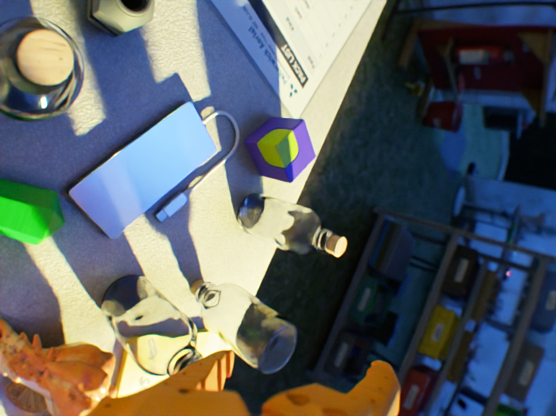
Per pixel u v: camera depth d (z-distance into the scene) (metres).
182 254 0.250
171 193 0.230
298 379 1.981
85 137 0.180
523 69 1.801
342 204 1.864
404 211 2.634
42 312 0.181
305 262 1.718
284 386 1.873
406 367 1.687
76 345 0.179
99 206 0.187
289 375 1.878
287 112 0.299
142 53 0.192
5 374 0.151
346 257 2.059
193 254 0.258
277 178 0.273
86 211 0.182
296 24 0.280
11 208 0.139
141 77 0.195
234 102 0.253
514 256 4.289
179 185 0.234
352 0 0.331
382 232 2.106
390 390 0.100
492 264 4.427
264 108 0.277
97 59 0.174
